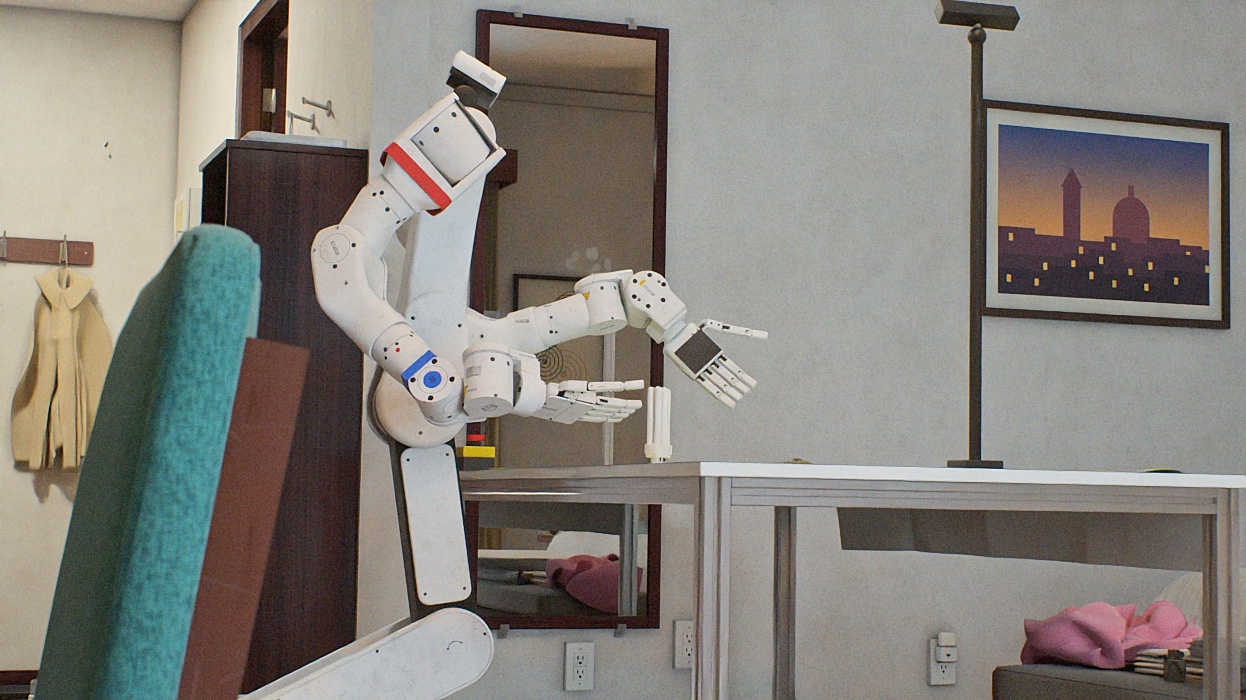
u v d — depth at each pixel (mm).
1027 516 3670
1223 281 5629
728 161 5148
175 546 649
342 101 5131
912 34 5359
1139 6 5616
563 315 3724
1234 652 2979
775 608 4560
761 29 5205
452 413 3161
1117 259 5523
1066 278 5462
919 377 5300
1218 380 5628
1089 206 5502
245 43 6640
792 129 5217
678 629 4997
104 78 7835
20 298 7672
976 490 2865
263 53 6671
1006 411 5385
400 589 4779
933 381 5314
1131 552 3363
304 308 4765
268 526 664
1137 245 5548
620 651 4961
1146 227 5562
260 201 4745
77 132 7786
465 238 3494
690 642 5005
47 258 7699
